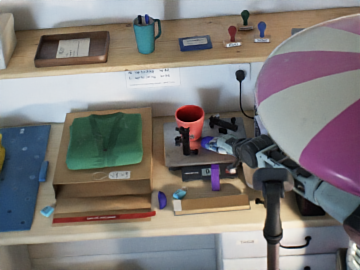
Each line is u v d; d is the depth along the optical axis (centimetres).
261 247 219.2
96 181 226.2
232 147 203.2
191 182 231.8
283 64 130.8
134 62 222.0
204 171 232.7
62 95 262.5
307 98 119.2
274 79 127.6
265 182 163.8
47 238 215.9
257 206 219.4
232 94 262.1
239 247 219.2
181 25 241.5
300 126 114.8
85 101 263.8
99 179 226.7
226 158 235.2
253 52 221.4
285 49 136.5
